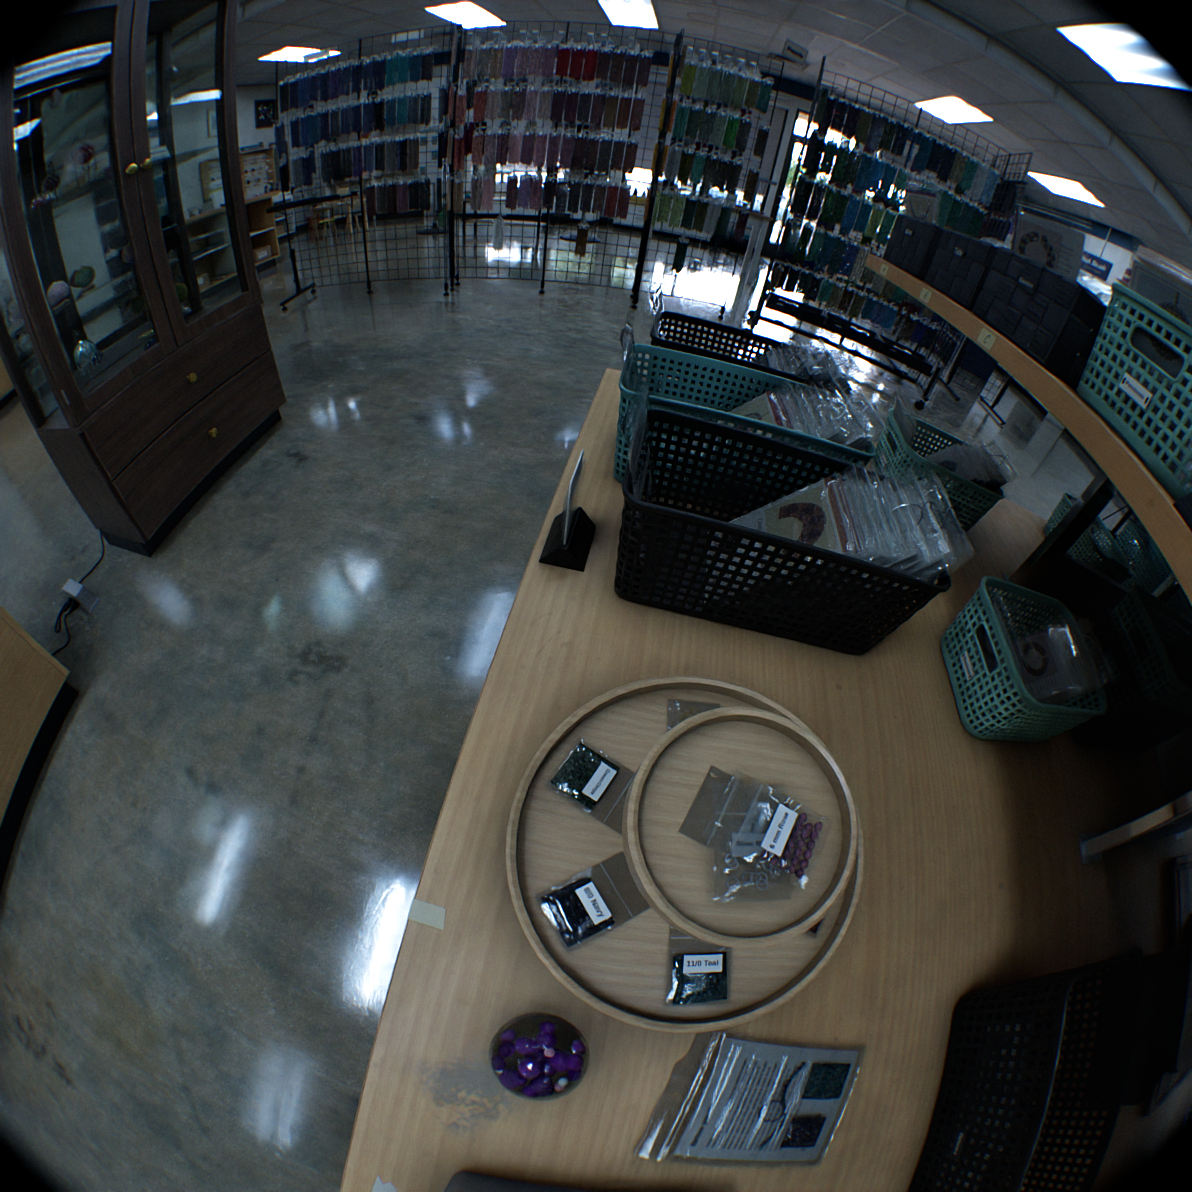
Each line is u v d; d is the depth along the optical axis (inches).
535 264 128.85
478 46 50.55
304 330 84.99
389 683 37.10
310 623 39.60
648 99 155.61
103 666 32.53
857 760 16.20
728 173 76.73
